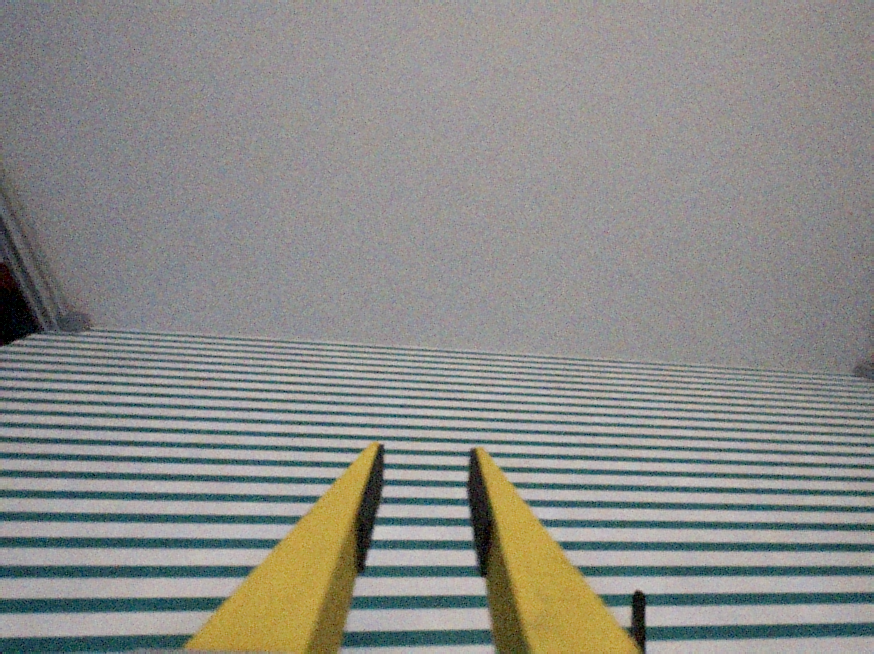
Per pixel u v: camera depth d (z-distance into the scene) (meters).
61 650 0.200
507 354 0.621
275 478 0.324
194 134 0.445
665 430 0.455
